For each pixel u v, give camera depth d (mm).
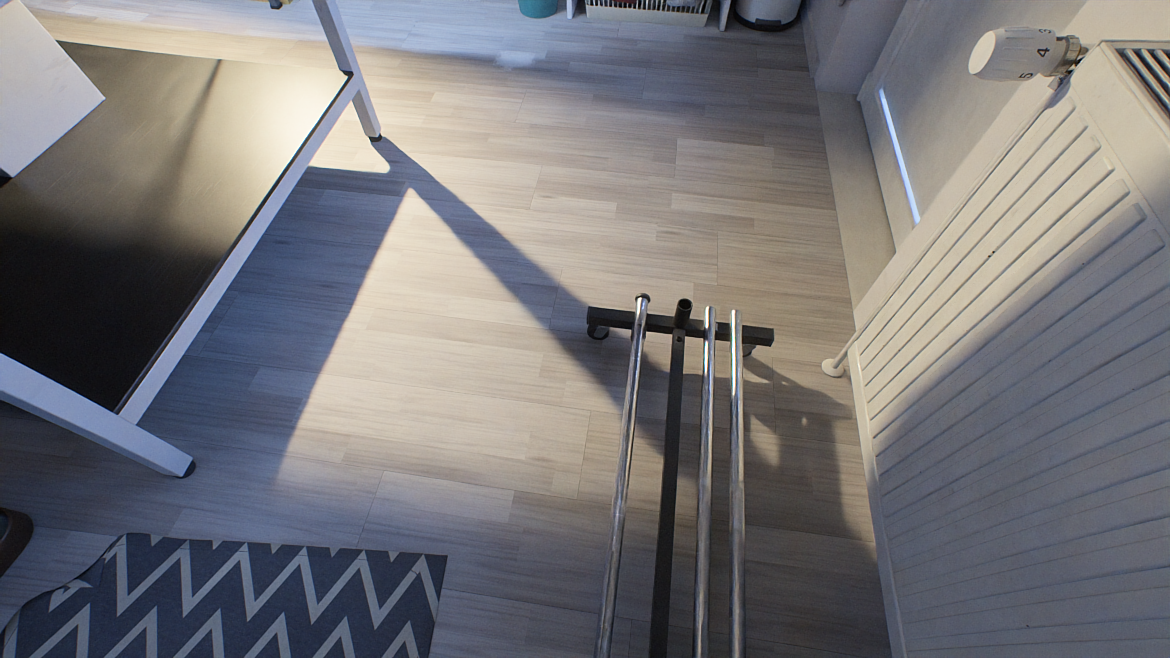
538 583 945
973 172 875
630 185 1523
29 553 974
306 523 1001
